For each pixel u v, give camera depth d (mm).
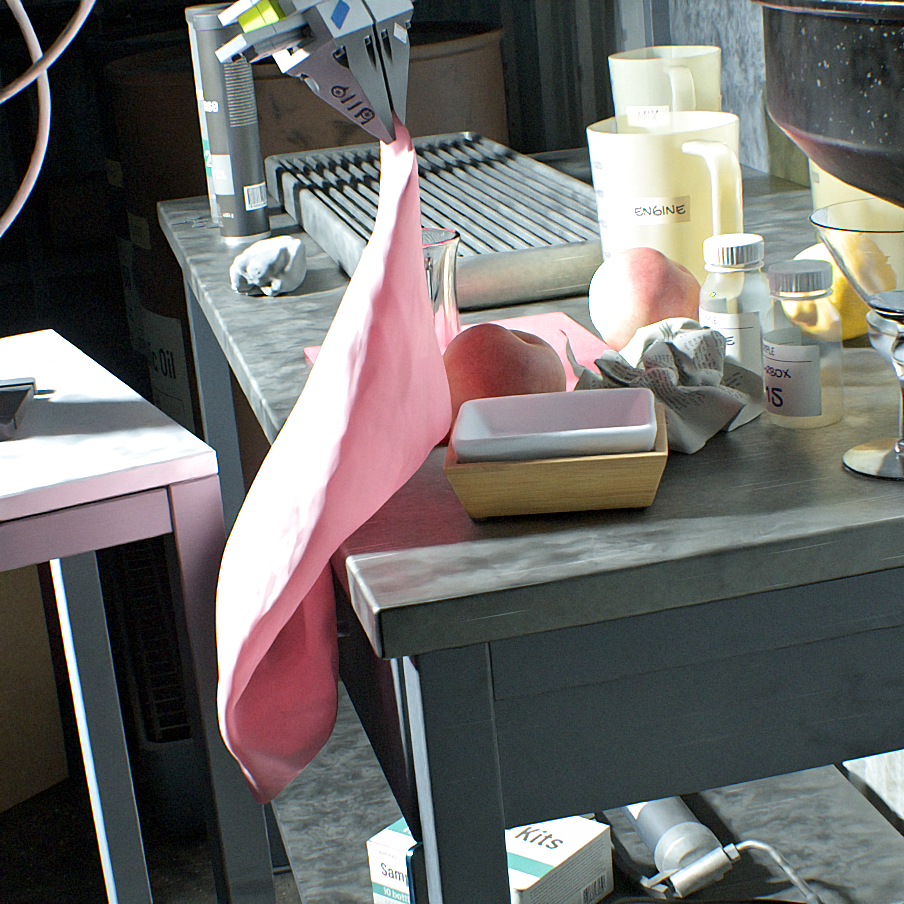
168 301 2576
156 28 3437
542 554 996
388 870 1906
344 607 1189
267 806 2471
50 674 2767
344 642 1217
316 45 998
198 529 1156
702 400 1150
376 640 952
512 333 1158
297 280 1689
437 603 951
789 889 1890
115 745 1596
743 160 2134
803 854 1953
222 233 1960
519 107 3269
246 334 1548
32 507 1108
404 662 1004
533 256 1551
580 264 1562
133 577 3232
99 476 1121
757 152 2088
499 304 1557
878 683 1080
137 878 1635
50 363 1406
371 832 2087
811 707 1074
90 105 6472
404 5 1055
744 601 1008
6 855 2606
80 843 2623
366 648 1116
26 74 1164
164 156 2499
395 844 1902
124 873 1629
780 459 1111
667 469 1113
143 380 3289
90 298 6256
